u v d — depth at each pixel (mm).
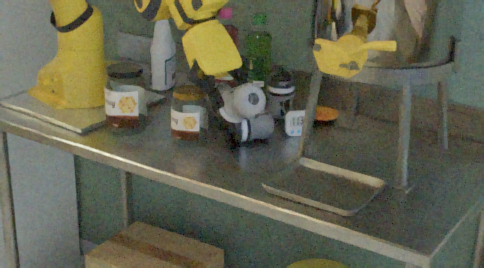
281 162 1742
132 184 2573
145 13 1694
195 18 1621
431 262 1404
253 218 2340
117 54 2432
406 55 1551
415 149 1825
